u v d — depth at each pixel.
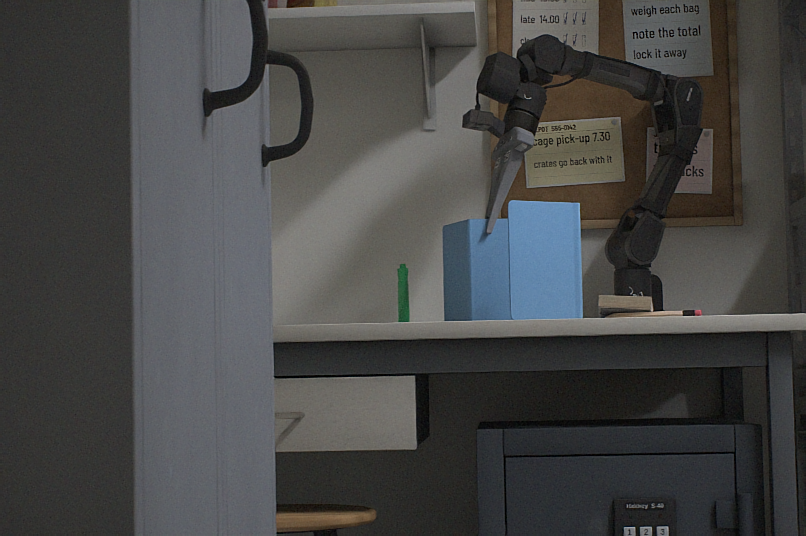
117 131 0.985
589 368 2.518
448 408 3.106
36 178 0.986
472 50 3.146
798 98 3.083
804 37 3.086
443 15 2.869
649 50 3.112
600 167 3.104
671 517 2.507
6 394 0.979
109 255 0.981
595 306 3.102
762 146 3.103
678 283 3.096
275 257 3.143
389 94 3.150
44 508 0.974
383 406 2.534
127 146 0.984
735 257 3.093
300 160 3.151
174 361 1.095
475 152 3.133
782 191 3.096
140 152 1.007
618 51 3.118
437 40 3.081
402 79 3.150
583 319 2.493
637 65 2.964
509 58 2.883
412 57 3.152
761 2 3.120
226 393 1.298
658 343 2.514
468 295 2.847
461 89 3.142
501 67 2.876
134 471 0.972
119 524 0.970
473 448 3.099
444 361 2.531
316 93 3.158
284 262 3.141
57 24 0.991
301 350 2.544
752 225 3.095
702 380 3.083
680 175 2.999
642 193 3.000
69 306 0.980
